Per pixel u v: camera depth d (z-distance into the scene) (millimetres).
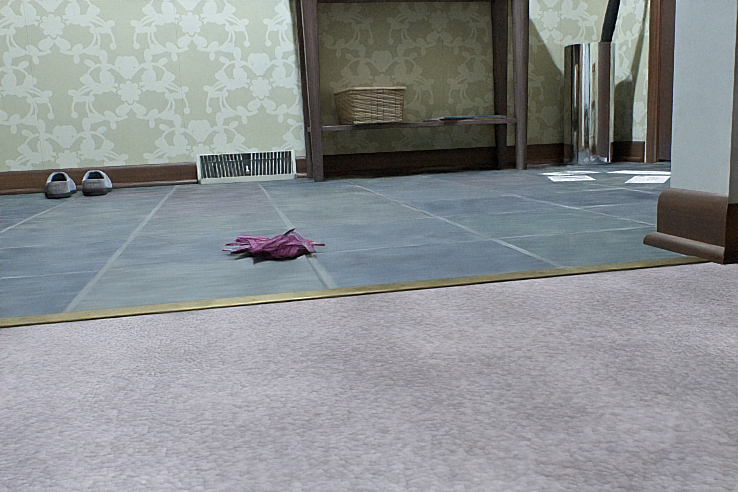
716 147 897
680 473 370
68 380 554
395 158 2837
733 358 538
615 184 1949
